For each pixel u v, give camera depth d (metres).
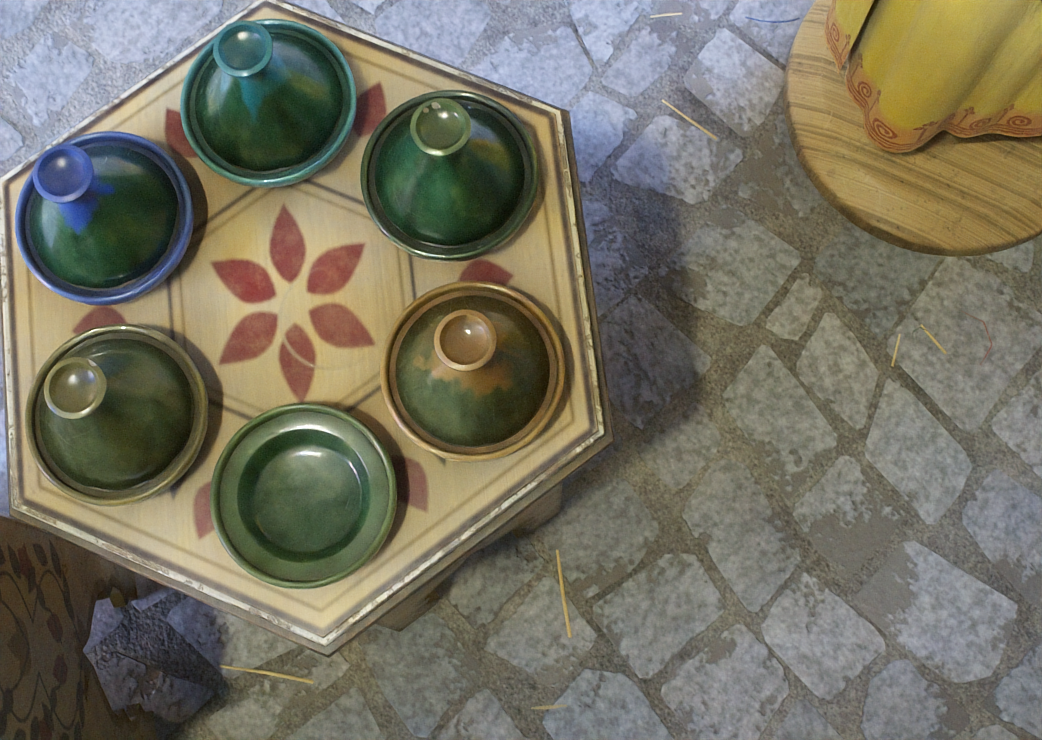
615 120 1.479
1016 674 1.352
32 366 0.920
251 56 0.849
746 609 1.375
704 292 1.438
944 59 1.112
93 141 0.924
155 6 1.520
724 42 1.494
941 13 1.058
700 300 1.437
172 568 0.890
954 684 1.355
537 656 1.369
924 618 1.366
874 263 1.439
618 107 1.482
